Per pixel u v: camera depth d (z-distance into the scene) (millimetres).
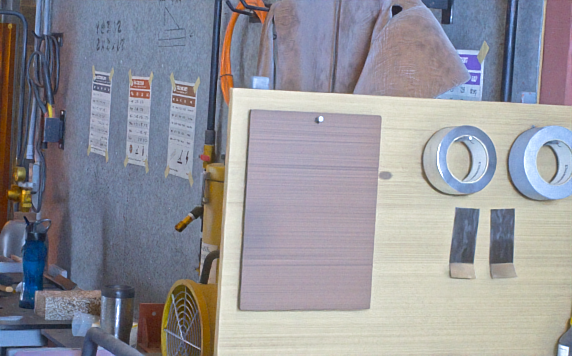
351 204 2586
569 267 2790
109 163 5295
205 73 4501
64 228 5764
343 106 2586
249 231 2518
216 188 3736
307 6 3524
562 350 2745
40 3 6090
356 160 2583
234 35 4308
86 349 2274
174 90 4731
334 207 2574
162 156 4814
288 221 2543
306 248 2560
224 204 2527
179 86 4692
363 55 3256
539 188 2660
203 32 4524
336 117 2563
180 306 3228
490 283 2729
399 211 2645
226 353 2545
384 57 3090
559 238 2776
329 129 2559
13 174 7980
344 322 2624
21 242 5655
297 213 2548
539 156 2744
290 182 2539
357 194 2589
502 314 2744
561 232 2777
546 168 2752
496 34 3071
